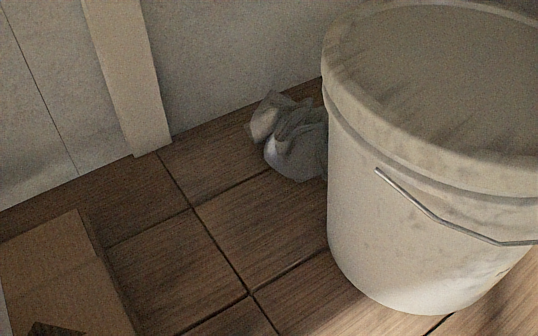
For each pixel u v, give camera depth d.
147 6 0.543
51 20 0.479
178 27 0.590
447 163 0.245
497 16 0.391
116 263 0.477
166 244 0.497
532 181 0.233
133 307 0.437
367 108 0.271
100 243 0.480
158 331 0.418
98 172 0.587
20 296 0.391
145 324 0.423
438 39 0.353
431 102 0.286
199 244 0.497
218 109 0.734
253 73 0.730
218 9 0.610
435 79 0.307
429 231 0.309
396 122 0.259
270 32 0.694
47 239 0.441
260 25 0.673
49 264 0.418
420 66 0.320
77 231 0.449
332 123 0.354
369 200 0.334
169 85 0.643
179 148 0.620
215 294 0.449
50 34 0.489
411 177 0.274
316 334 0.415
